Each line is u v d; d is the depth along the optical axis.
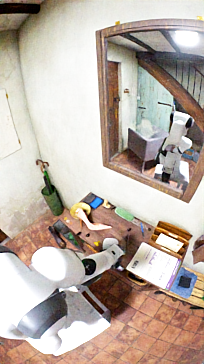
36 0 0.294
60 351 0.228
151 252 0.725
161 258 0.681
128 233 0.854
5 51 0.671
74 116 0.814
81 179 1.178
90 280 0.417
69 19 0.395
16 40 0.677
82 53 0.513
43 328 0.087
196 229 0.642
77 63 0.568
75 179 1.254
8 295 0.110
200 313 0.646
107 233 0.863
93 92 0.626
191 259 0.793
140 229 0.871
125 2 0.236
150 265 0.656
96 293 1.049
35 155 1.500
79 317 0.426
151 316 0.781
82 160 1.013
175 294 0.695
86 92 0.652
